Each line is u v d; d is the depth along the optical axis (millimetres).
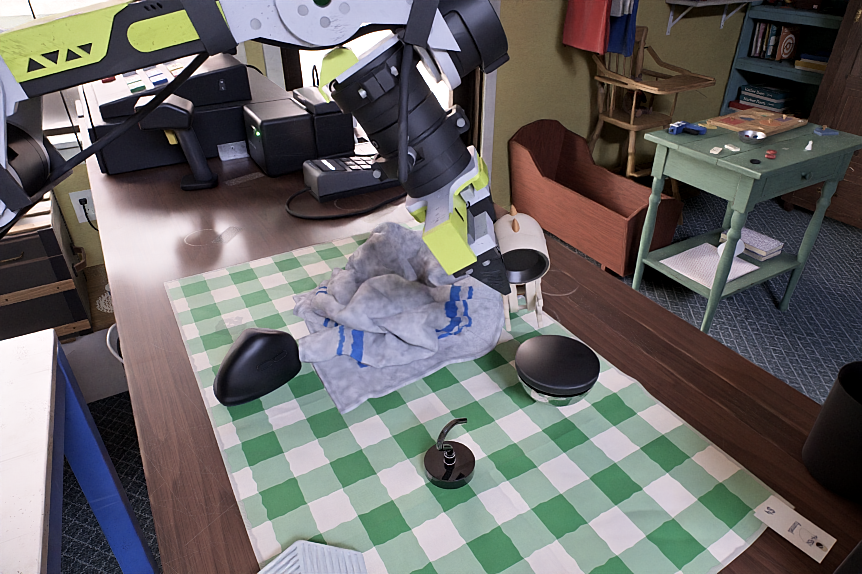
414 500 515
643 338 716
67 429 736
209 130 1225
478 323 705
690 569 460
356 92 376
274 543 480
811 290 2557
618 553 472
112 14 318
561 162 3048
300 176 1172
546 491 523
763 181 1851
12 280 1603
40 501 494
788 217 3187
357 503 512
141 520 1578
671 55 3193
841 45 2787
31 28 313
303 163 1091
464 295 711
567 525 493
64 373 700
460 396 627
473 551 473
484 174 421
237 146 1267
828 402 518
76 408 728
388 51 375
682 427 589
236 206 1049
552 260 881
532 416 602
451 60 377
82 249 1867
